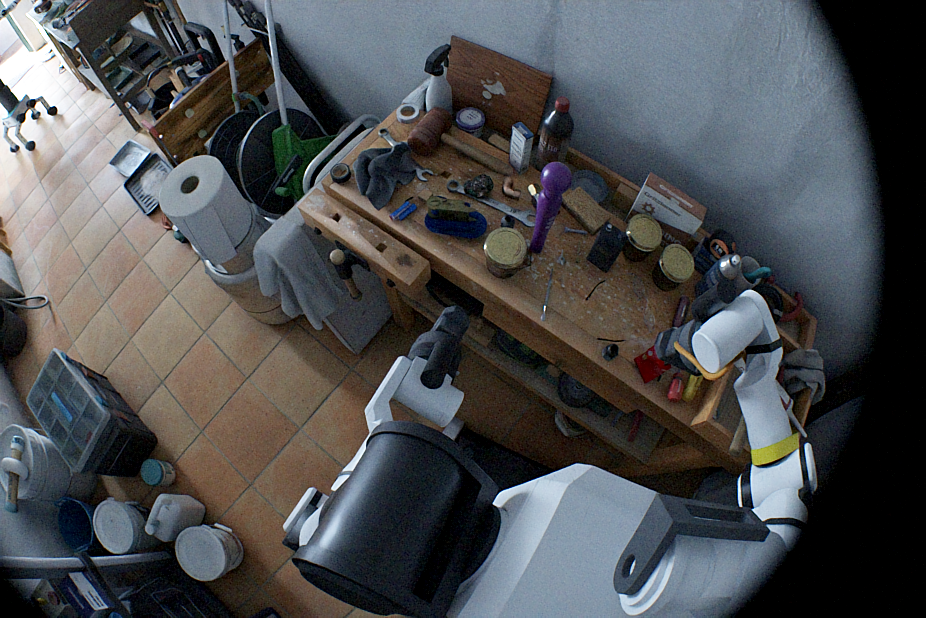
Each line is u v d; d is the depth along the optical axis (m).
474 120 1.150
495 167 1.059
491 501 0.336
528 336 0.981
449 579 0.272
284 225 1.237
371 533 0.268
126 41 2.756
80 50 2.029
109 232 2.319
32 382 1.911
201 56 1.734
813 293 0.745
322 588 0.277
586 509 0.280
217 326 1.939
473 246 0.992
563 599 0.236
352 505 0.291
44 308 2.139
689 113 0.768
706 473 1.318
